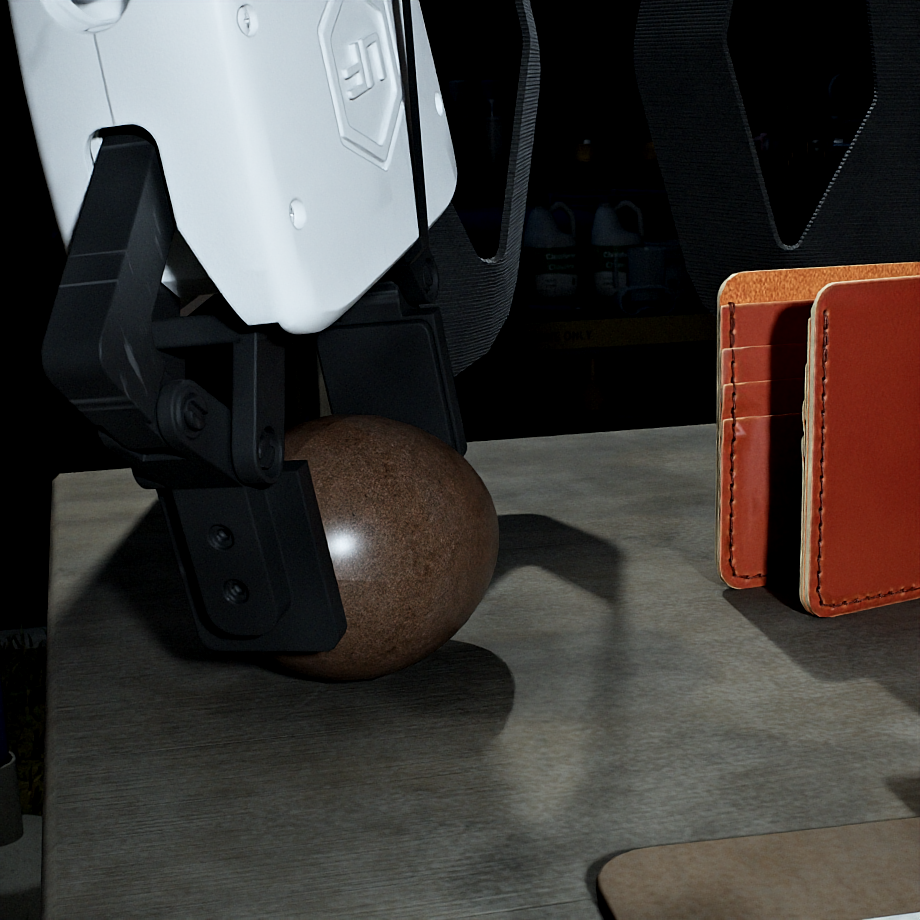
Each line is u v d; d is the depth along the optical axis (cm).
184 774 30.7
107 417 27.0
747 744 31.4
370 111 31.1
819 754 30.8
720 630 38.3
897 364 38.4
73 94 27.3
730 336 39.9
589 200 960.0
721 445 40.4
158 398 27.4
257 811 29.0
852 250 51.1
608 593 41.5
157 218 27.4
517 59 1223.4
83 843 27.8
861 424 38.2
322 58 28.9
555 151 481.0
